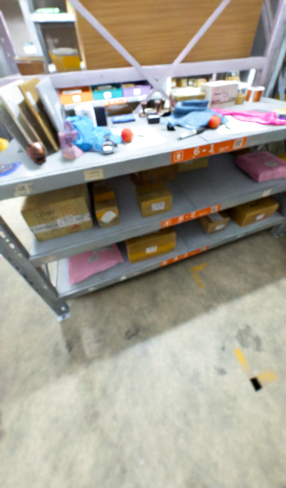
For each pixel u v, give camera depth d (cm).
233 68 105.7
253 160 104.4
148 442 64.4
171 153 60.8
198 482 57.9
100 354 84.0
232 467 59.7
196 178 104.4
